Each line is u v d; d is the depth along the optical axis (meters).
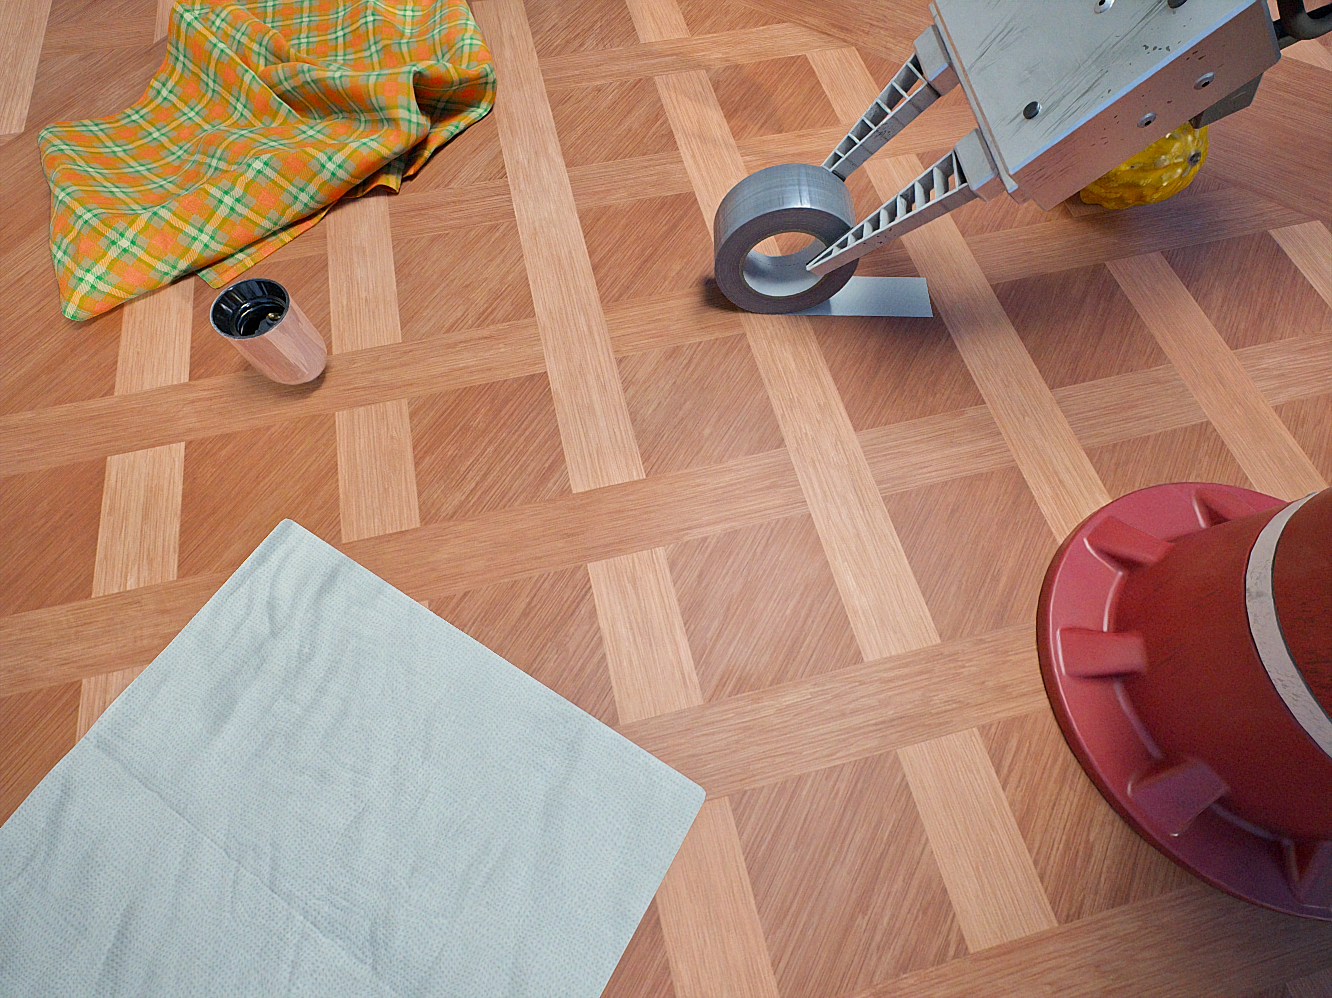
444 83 0.428
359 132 0.432
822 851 0.283
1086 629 0.313
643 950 0.268
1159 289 0.413
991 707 0.308
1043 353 0.392
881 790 0.293
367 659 0.311
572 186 0.443
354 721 0.300
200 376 0.377
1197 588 0.272
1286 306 0.409
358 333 0.391
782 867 0.280
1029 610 0.328
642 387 0.378
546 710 0.304
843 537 0.342
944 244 0.426
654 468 0.357
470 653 0.314
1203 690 0.262
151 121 0.461
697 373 0.383
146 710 0.301
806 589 0.331
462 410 0.370
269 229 0.412
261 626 0.319
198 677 0.308
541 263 0.415
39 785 0.288
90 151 0.430
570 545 0.338
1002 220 0.435
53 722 0.300
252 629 0.318
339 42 0.497
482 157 0.453
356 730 0.298
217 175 0.417
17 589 0.325
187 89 0.467
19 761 0.293
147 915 0.268
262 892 0.273
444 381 0.378
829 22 0.520
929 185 0.306
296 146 0.421
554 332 0.393
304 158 0.398
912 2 0.532
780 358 0.388
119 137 0.450
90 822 0.282
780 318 0.400
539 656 0.315
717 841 0.284
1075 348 0.394
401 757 0.295
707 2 0.528
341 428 0.365
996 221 0.435
